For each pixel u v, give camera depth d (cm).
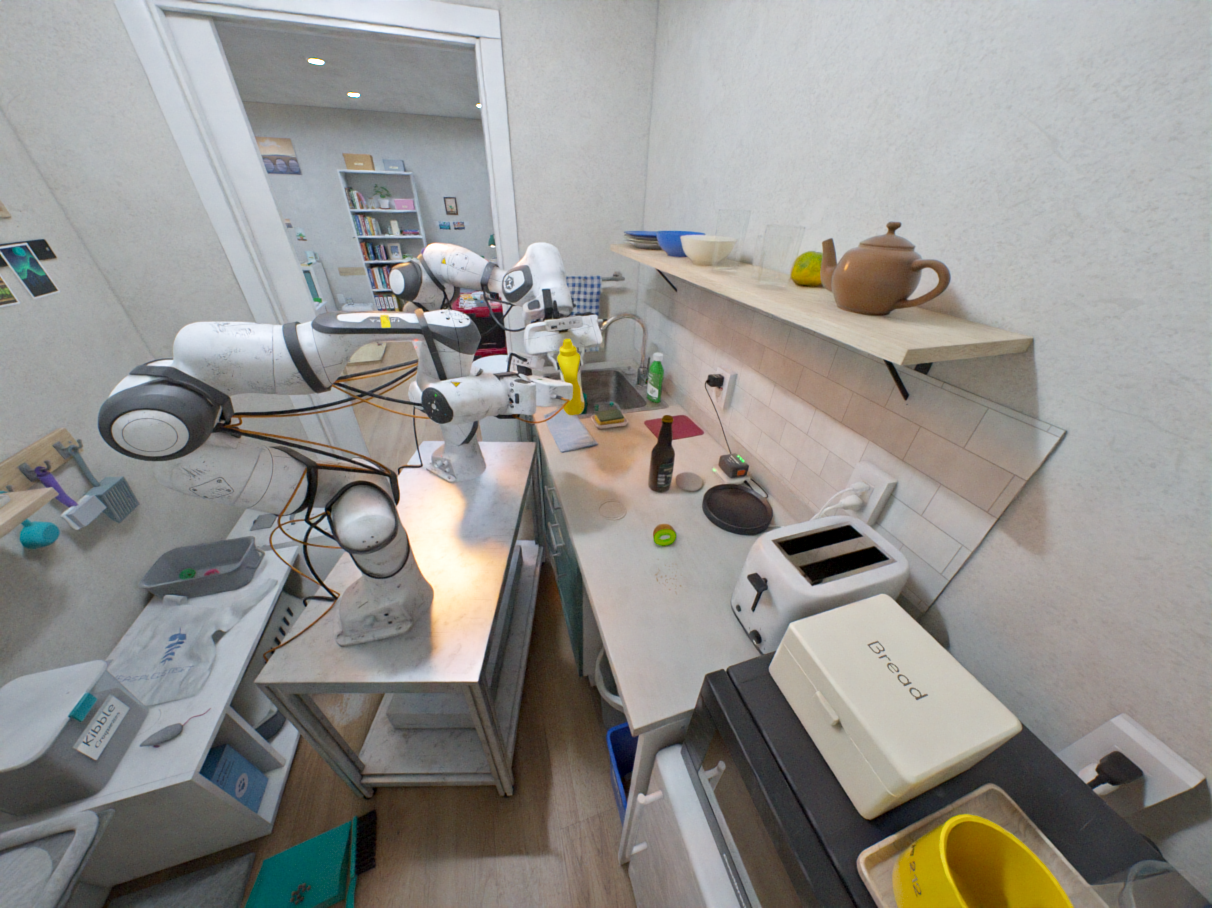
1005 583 61.0
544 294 95.6
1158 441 44.8
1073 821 37.9
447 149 494.5
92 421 117.6
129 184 118.7
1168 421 43.9
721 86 108.6
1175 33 39.9
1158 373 44.1
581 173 152.8
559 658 159.1
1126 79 43.3
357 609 87.6
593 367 189.3
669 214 146.5
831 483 90.4
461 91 357.4
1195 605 43.8
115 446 49.2
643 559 89.7
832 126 78.4
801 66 83.2
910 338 51.3
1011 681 62.0
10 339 99.7
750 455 117.3
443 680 82.8
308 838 112.5
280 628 136.8
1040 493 55.5
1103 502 49.7
